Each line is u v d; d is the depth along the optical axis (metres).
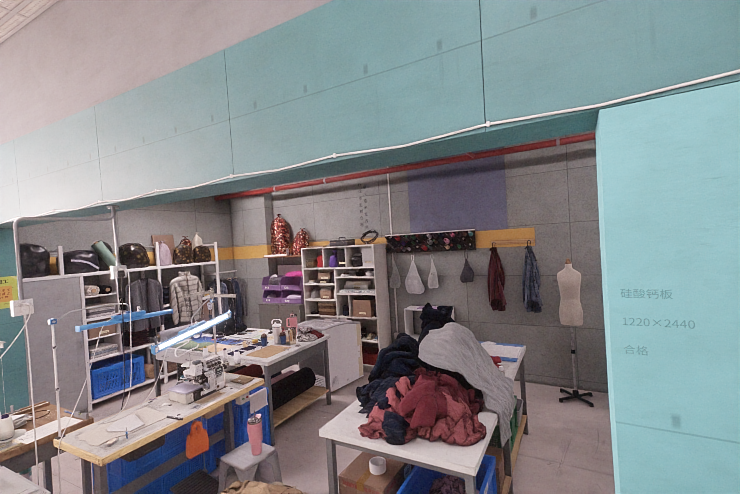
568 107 1.121
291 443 3.490
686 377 1.020
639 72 1.037
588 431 3.405
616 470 1.200
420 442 1.918
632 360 1.075
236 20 1.781
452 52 1.282
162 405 2.689
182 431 2.916
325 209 5.920
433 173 5.011
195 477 2.867
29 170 2.904
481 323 4.804
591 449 3.132
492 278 4.553
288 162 1.660
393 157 1.536
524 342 4.562
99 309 4.679
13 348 3.648
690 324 1.010
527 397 4.153
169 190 2.086
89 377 4.524
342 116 1.510
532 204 4.442
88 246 4.958
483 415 2.163
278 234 6.069
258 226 6.379
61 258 4.331
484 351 2.526
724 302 0.975
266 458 2.531
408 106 1.369
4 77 3.039
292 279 6.143
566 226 4.281
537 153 4.391
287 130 1.654
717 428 0.995
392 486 2.139
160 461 2.762
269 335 4.428
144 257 5.185
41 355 4.144
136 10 2.156
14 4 2.602
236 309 6.445
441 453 1.812
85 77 2.461
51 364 4.216
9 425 1.831
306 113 1.598
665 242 1.026
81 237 4.895
